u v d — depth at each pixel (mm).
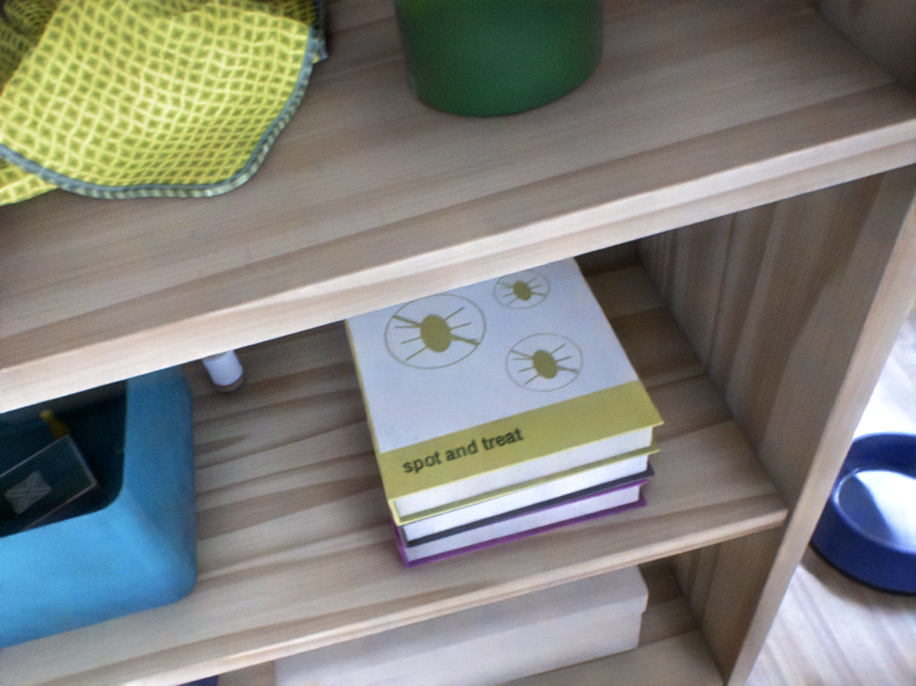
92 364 292
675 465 514
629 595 653
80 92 342
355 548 521
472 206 294
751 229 436
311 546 528
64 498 565
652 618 756
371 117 343
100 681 497
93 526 432
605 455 455
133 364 296
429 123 332
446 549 503
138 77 340
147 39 327
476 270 292
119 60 337
